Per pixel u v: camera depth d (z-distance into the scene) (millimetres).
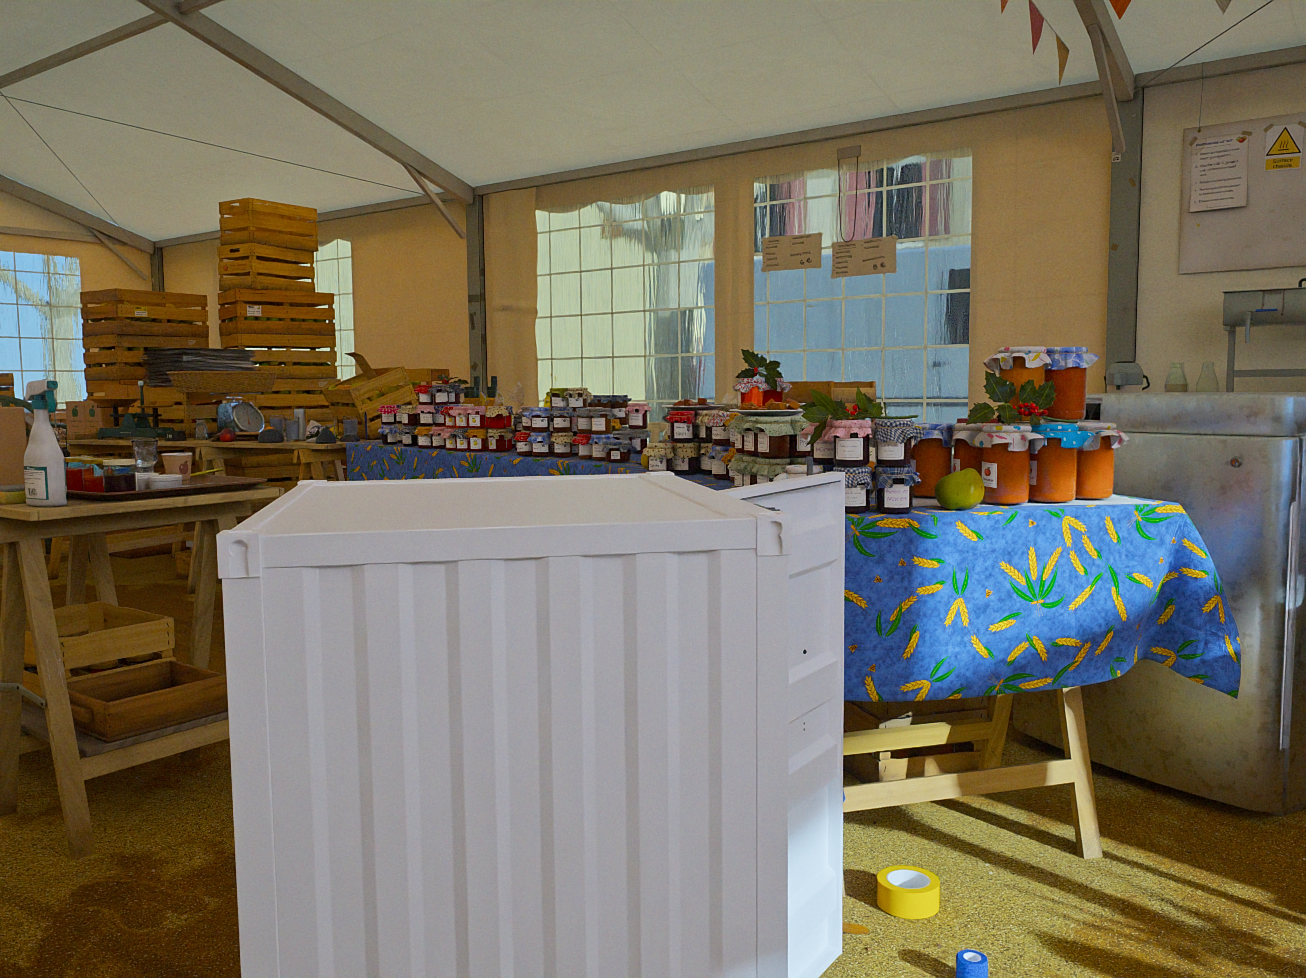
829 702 1803
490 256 6966
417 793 892
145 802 2630
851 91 5079
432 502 1106
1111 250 4663
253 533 841
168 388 5743
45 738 2477
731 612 927
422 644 883
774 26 4658
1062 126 4801
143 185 7972
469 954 909
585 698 910
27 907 2098
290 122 6489
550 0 4761
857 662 1994
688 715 933
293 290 6727
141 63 6086
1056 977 1815
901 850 2316
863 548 1947
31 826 2490
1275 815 2482
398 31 5258
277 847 870
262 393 6590
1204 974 1819
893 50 4692
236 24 5500
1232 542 2410
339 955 893
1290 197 4284
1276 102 4304
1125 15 4228
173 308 6656
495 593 887
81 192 8393
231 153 7079
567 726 908
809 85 5085
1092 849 2272
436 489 1250
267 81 5772
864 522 1941
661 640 917
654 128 5766
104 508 2327
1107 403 2684
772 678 939
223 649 4187
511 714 903
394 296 7572
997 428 2086
